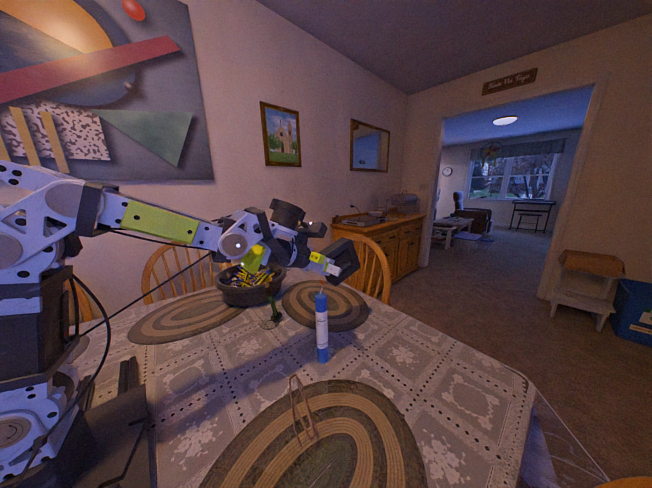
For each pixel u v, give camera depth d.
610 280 1.679
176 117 1.123
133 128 1.017
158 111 1.068
